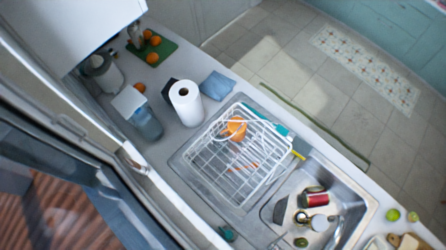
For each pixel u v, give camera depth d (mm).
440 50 1651
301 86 2138
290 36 2423
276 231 983
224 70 1169
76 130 538
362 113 1973
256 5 2684
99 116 765
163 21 1805
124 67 1234
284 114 1043
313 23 2502
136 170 638
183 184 941
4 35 315
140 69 1217
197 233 639
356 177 892
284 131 974
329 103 2042
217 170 961
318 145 968
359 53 2275
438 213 1491
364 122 1933
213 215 880
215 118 1056
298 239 927
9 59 315
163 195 693
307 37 2406
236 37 2457
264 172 943
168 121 1069
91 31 516
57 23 429
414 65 2064
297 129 1007
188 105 853
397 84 2078
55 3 396
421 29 1691
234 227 851
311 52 2310
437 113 1899
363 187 870
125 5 543
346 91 2084
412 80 2091
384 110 1967
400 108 1958
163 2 1664
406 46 1953
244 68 2267
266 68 2251
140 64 1232
